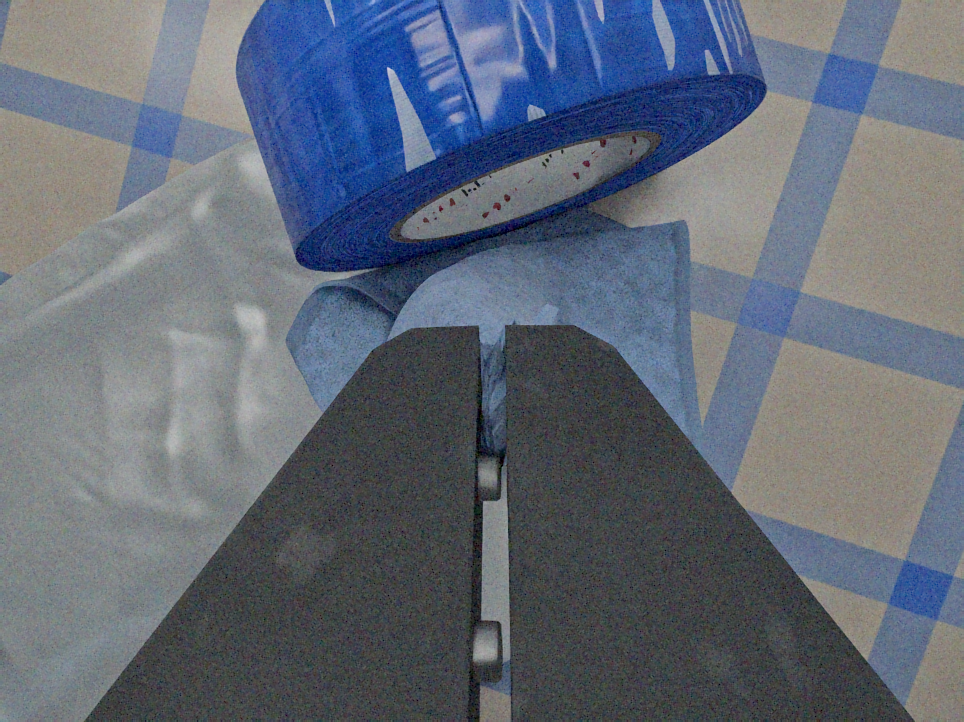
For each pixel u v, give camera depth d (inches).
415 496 3.00
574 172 9.19
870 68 9.99
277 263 10.55
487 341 4.11
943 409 10.14
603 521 2.86
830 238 10.19
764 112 10.20
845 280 10.20
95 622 11.18
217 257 10.75
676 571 2.67
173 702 2.38
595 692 2.33
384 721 2.29
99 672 11.63
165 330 11.18
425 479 3.07
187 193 11.09
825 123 10.10
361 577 2.71
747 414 10.48
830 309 10.24
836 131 10.09
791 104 10.15
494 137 5.43
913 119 9.96
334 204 6.09
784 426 10.42
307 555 2.80
